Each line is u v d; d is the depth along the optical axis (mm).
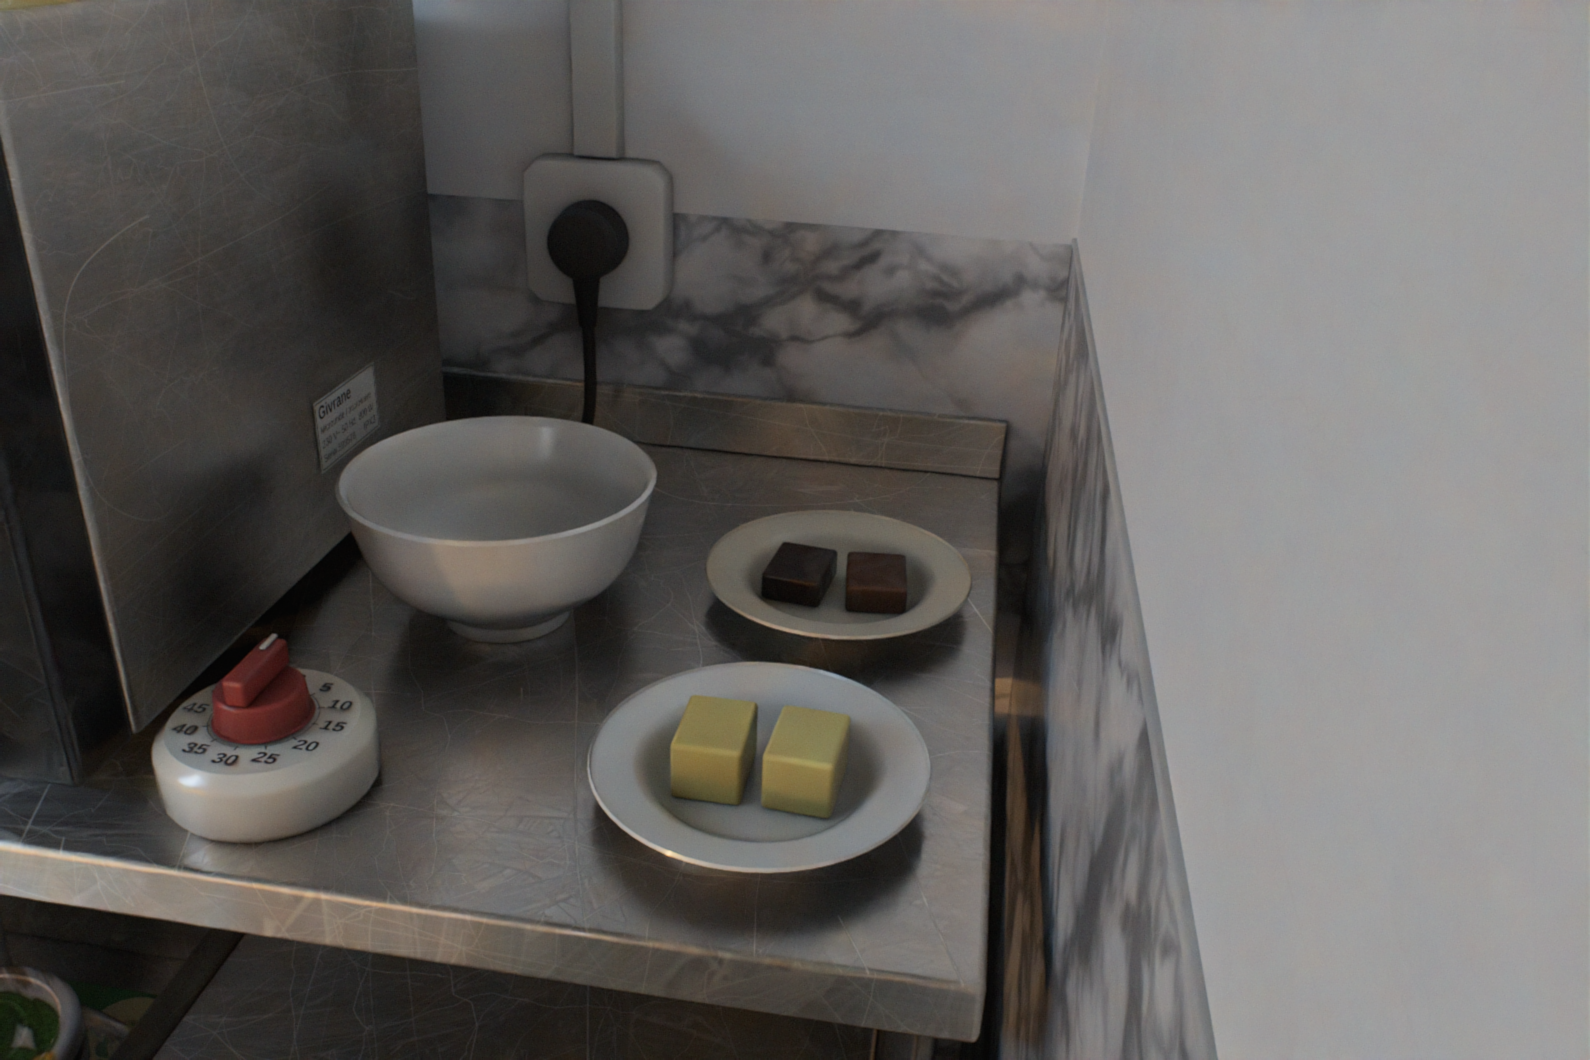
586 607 594
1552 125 116
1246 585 216
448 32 691
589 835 453
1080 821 389
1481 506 123
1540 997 101
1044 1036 422
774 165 696
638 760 471
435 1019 571
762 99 682
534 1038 564
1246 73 264
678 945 409
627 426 766
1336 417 175
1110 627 369
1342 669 160
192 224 469
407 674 538
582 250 683
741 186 704
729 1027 575
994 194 686
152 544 466
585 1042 564
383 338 633
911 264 707
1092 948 335
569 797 471
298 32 526
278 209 526
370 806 461
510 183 722
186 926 987
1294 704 180
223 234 489
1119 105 528
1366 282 167
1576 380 107
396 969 596
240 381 512
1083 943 353
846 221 704
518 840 449
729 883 434
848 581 590
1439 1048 119
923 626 559
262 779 432
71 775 439
